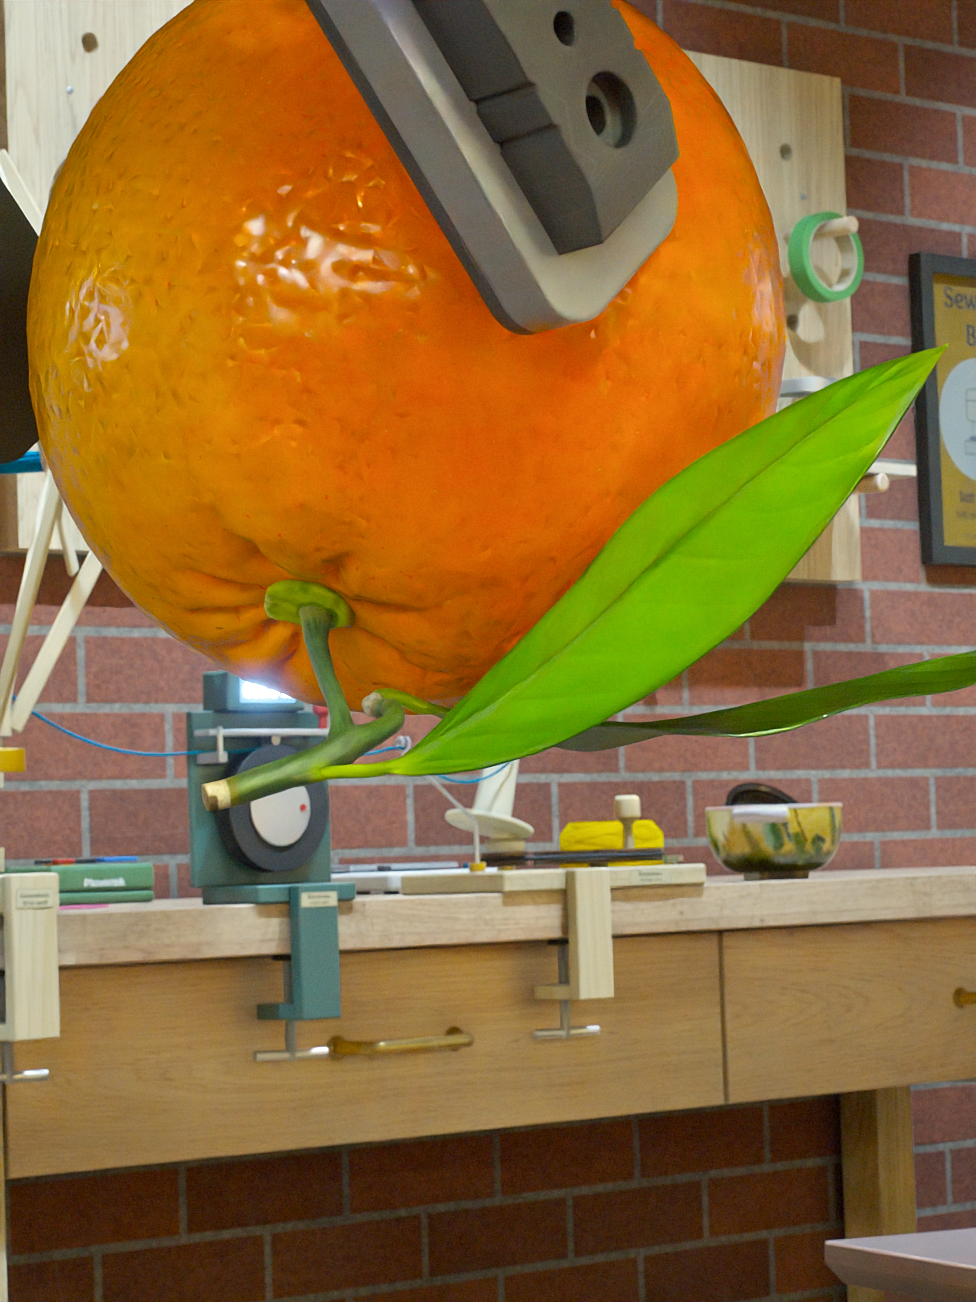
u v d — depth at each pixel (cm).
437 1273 370.9
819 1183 410.9
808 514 31.3
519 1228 379.1
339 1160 363.1
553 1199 382.7
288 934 277.6
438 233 31.1
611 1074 308.3
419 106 29.1
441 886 298.7
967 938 341.3
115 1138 272.5
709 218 32.5
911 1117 422.4
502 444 31.3
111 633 348.4
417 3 29.0
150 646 351.4
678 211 32.1
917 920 336.7
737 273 32.8
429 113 29.1
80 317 32.4
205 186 31.5
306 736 286.7
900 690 34.2
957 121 441.0
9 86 340.2
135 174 32.1
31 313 33.7
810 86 417.5
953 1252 153.8
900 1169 409.6
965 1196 427.9
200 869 278.5
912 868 416.9
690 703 402.1
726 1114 401.4
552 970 304.5
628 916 302.7
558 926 297.1
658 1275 392.4
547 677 31.3
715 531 31.5
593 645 31.3
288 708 284.4
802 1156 409.3
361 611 32.8
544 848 385.3
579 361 31.4
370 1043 285.9
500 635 32.6
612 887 301.2
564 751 388.4
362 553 31.8
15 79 340.7
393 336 31.0
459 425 31.2
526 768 384.4
